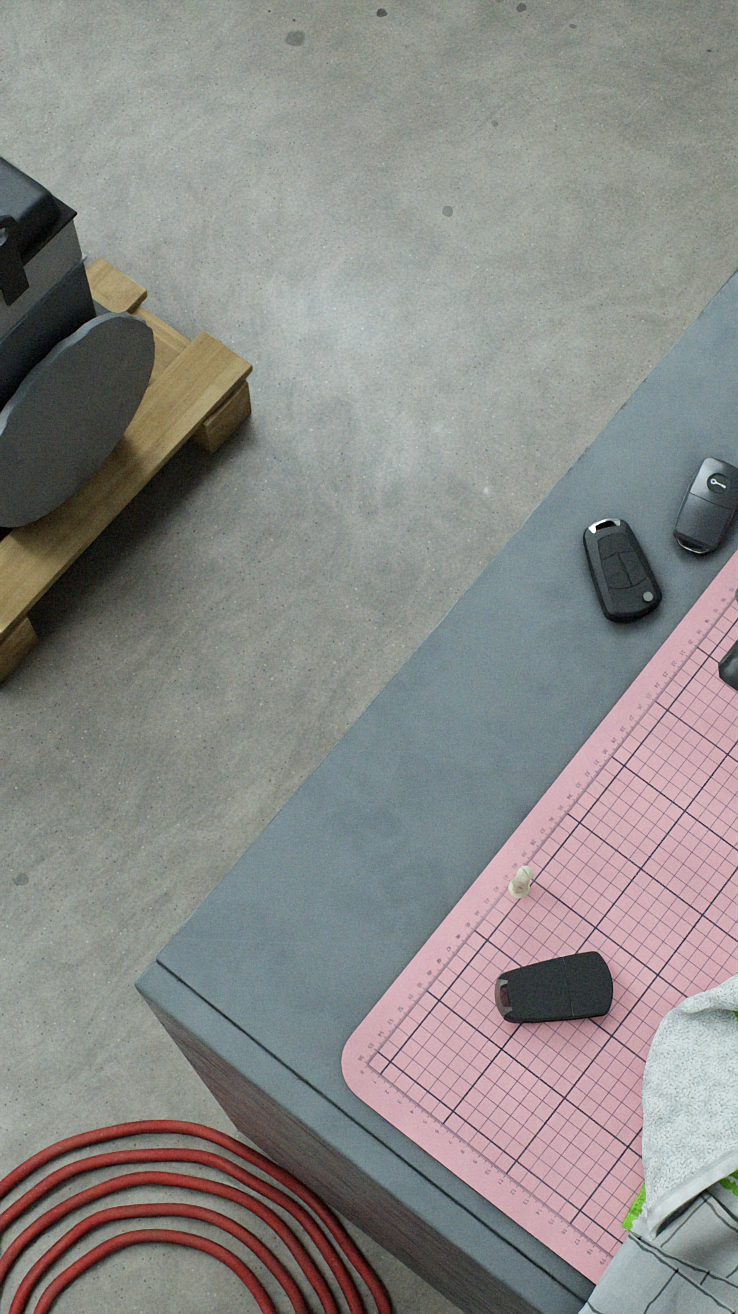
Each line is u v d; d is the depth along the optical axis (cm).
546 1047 110.9
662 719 118.4
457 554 239.0
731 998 108.6
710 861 115.0
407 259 254.9
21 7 270.8
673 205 258.6
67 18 270.0
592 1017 110.6
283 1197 208.8
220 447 244.3
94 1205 209.7
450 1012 111.6
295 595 236.8
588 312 252.1
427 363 249.0
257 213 257.4
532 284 253.6
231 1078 123.0
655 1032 111.2
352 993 112.3
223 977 112.6
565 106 264.6
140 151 261.2
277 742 229.8
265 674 233.0
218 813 226.5
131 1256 207.6
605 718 118.4
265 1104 120.4
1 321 187.2
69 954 220.1
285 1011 111.9
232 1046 111.1
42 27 269.4
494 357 249.4
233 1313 205.5
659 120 263.9
